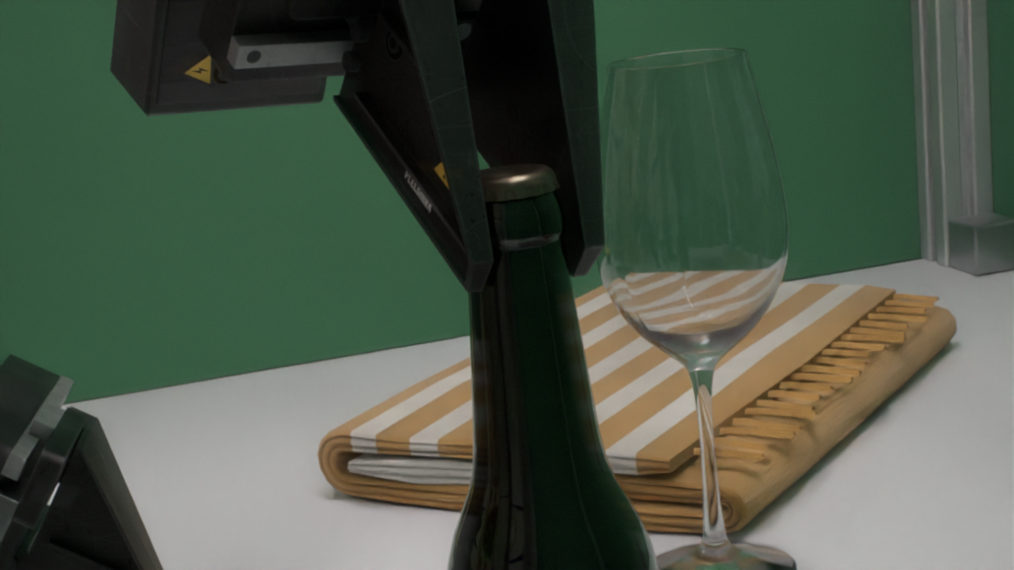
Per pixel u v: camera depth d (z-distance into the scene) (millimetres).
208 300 1219
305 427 1089
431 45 432
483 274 441
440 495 906
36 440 526
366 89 473
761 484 833
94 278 1198
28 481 506
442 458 905
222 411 1148
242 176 1203
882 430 950
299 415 1117
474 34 481
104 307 1205
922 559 773
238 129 1195
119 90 1172
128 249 1199
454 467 898
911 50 1287
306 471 1002
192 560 883
